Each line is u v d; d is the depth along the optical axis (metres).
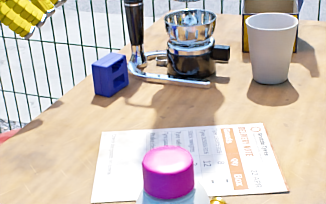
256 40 0.779
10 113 2.490
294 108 0.740
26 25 0.769
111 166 0.639
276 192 0.577
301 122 0.706
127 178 0.615
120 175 0.621
